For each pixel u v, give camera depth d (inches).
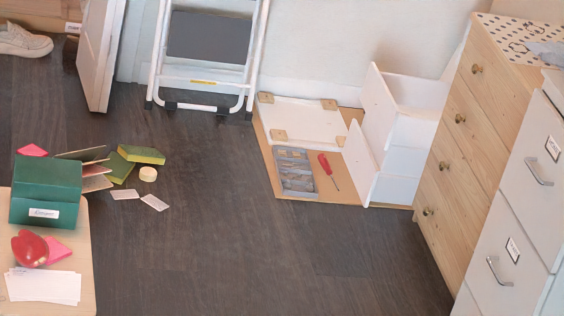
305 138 175.35
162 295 137.51
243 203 158.18
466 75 149.35
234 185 161.51
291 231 155.03
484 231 124.69
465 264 144.39
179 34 170.13
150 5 173.96
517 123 134.63
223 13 176.83
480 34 146.44
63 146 160.16
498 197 122.29
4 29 179.28
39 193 111.37
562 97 111.32
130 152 157.63
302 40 181.72
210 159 165.90
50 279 106.80
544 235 112.16
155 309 135.04
